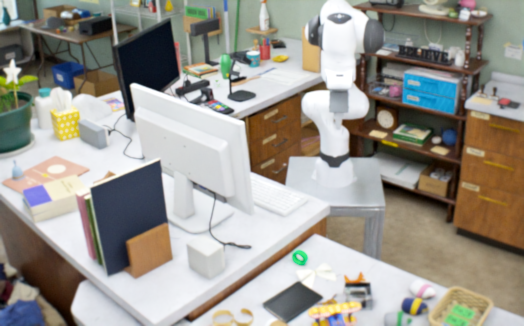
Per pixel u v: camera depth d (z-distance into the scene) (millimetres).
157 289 1419
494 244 2842
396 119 3391
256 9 4192
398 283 1484
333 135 2042
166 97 1713
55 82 6120
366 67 3607
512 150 2584
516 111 2522
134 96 1841
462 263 2744
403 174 3340
